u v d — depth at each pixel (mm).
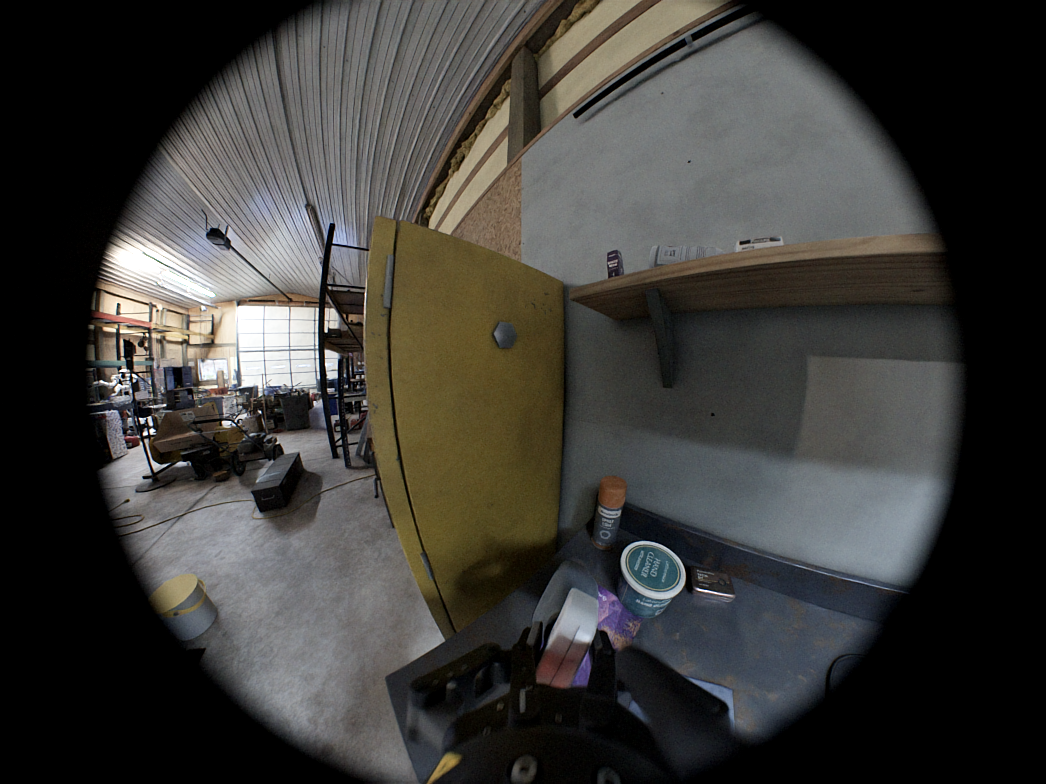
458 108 1098
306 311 6050
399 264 263
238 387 3671
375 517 1308
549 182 567
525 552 526
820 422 175
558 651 67
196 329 2995
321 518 1131
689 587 248
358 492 1582
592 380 534
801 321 192
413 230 268
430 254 295
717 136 203
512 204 732
